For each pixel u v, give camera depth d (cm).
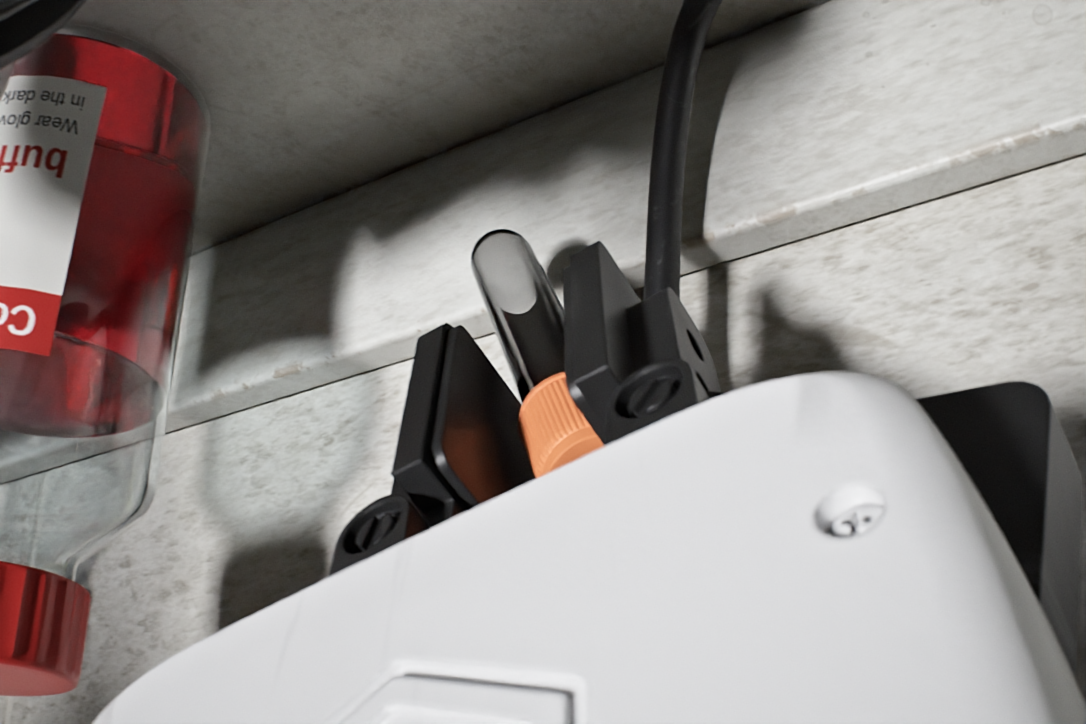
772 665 7.8
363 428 28.3
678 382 14.2
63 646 20.3
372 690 9.9
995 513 10.5
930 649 7.3
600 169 25.6
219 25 24.5
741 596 8.4
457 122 27.8
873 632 7.6
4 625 19.4
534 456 16.9
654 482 10.0
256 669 11.1
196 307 31.7
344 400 29.0
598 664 8.6
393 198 29.0
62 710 30.3
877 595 7.8
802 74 23.6
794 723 7.3
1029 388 11.6
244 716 10.5
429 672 9.7
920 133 21.6
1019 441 11.1
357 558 14.7
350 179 29.8
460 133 28.2
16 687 21.2
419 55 25.6
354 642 10.5
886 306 22.1
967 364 20.7
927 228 22.2
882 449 9.0
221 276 31.6
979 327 20.9
